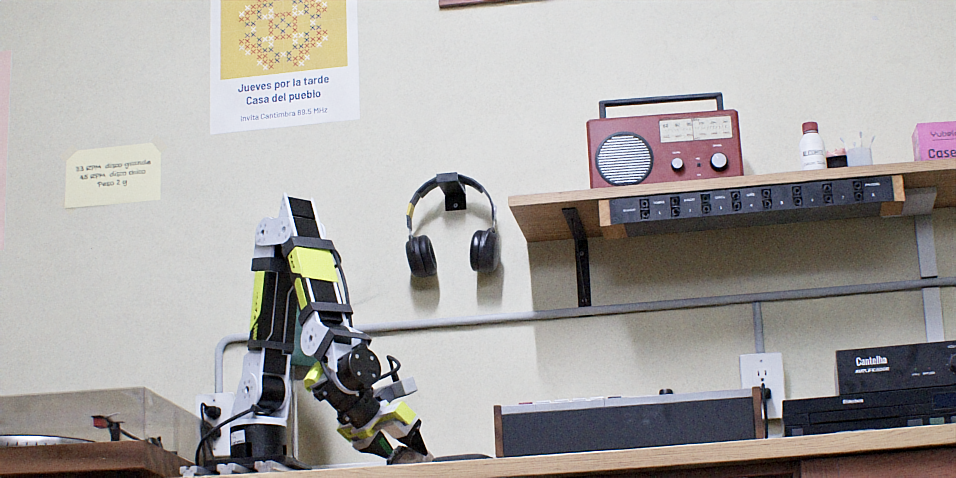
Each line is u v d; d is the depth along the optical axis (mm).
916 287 3170
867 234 3222
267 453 2904
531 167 3362
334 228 3394
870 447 2549
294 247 2888
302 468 2871
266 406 2945
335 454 3278
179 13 3571
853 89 3299
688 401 2661
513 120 3393
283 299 2966
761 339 3189
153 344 3393
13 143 3557
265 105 3484
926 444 2537
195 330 3387
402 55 3466
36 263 3479
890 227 3219
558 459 2620
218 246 3424
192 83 3525
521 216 3156
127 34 3579
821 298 3206
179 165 3482
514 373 3263
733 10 3379
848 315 3189
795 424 2742
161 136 3505
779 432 3155
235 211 3437
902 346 2761
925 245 3182
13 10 3640
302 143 3451
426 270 3265
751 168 3291
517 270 3314
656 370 3221
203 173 3469
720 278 3246
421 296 3331
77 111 3552
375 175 3409
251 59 3516
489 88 3418
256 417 2918
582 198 3078
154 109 3524
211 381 3354
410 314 3325
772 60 3340
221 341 3355
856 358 2770
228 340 3354
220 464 2799
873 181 3002
